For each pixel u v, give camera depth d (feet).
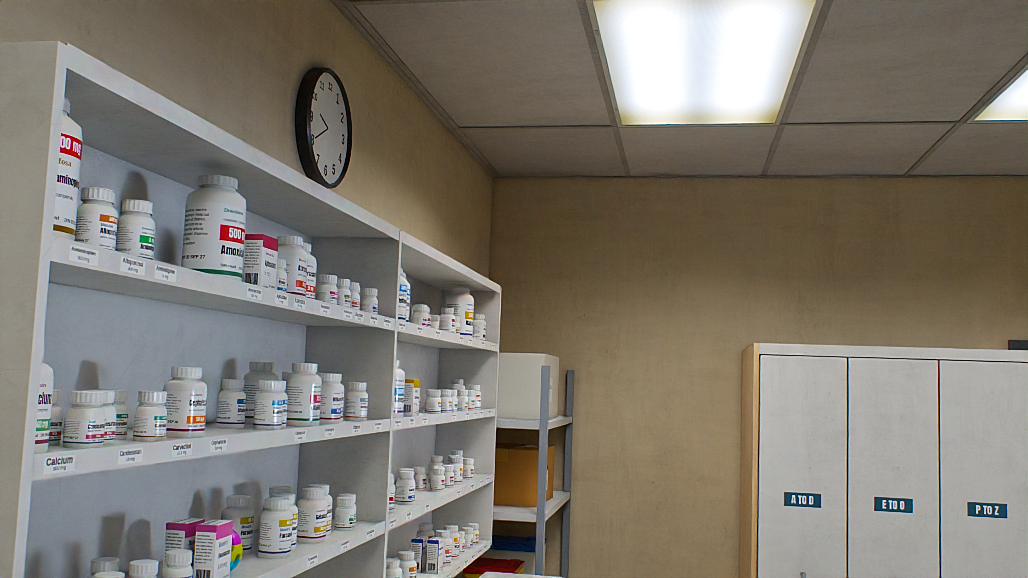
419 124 10.788
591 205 14.558
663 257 14.287
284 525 5.804
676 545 13.828
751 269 14.044
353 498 6.990
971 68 9.230
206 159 5.044
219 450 4.725
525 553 13.024
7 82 3.478
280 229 7.141
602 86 10.141
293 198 6.067
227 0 6.277
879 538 11.008
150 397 4.367
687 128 11.723
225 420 5.608
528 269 14.627
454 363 11.760
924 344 13.519
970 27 8.215
